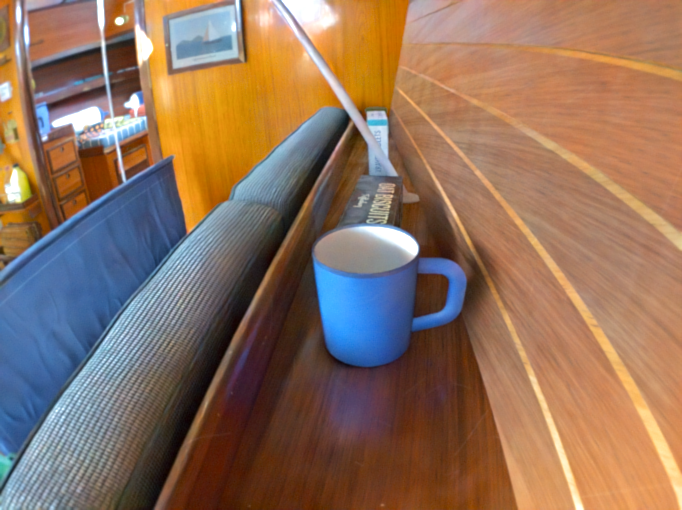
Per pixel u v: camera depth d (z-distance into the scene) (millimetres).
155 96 1217
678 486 88
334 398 302
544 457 190
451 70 479
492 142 330
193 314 310
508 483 222
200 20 1056
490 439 255
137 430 211
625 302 146
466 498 217
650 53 118
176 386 254
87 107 3138
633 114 139
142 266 1141
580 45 178
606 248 164
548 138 228
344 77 1100
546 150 230
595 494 136
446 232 463
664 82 113
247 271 382
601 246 169
